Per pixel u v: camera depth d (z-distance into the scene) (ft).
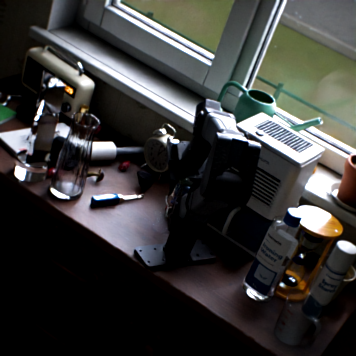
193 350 5.698
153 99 6.684
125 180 6.451
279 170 5.675
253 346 5.302
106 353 6.178
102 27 7.221
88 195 6.087
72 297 6.145
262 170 5.755
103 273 5.874
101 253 5.805
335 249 5.387
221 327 5.389
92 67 6.883
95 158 6.438
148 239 5.852
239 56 6.679
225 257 5.984
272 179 5.725
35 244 6.146
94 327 6.142
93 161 6.468
